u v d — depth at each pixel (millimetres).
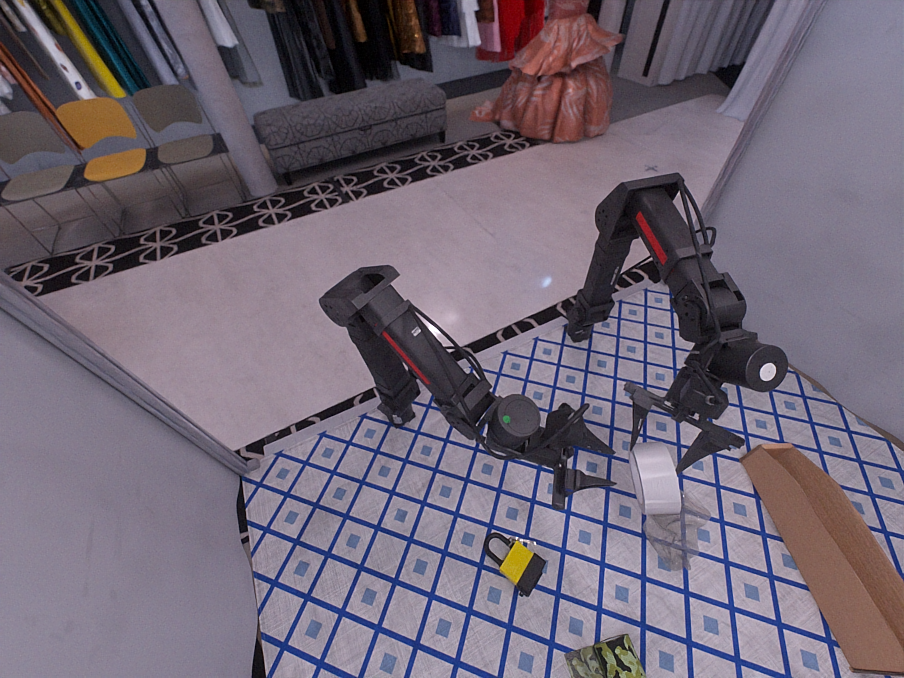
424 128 3639
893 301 692
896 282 678
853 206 695
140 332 2299
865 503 696
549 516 703
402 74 4817
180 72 3424
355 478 764
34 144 2760
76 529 374
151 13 3112
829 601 579
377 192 3273
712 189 880
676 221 577
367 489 749
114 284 2609
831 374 833
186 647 460
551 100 3523
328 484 759
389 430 830
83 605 351
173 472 579
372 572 657
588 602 617
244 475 778
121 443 493
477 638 593
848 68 631
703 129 3832
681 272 544
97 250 2878
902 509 687
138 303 2471
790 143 737
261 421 1869
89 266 2750
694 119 3996
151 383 2047
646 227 600
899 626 533
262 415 1891
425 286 2465
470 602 623
